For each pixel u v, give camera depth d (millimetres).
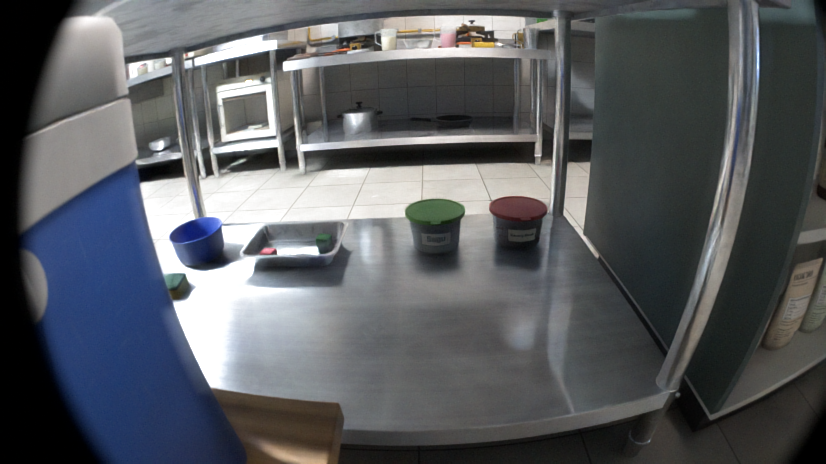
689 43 524
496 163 2256
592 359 546
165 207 1765
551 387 502
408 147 2665
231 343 577
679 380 447
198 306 667
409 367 554
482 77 2656
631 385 483
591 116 2692
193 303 674
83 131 110
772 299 373
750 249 425
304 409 311
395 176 2071
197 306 666
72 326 98
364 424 449
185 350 196
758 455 434
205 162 2651
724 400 453
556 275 778
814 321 544
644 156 747
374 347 595
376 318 665
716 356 484
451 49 1917
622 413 461
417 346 598
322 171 2212
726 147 338
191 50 869
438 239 858
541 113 2095
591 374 516
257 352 564
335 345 596
